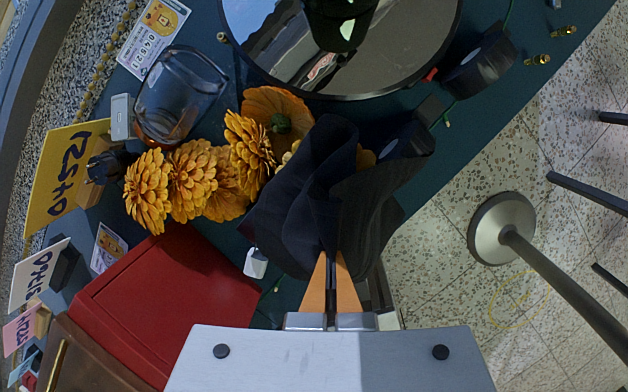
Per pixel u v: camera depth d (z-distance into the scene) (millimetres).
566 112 730
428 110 308
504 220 832
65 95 333
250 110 300
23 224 422
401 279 970
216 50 305
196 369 85
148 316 235
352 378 83
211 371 85
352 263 197
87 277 440
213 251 377
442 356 85
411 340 94
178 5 287
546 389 1150
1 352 649
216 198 337
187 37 301
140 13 292
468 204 864
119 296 224
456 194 858
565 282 534
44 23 253
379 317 469
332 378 83
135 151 353
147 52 309
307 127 279
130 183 269
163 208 269
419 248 927
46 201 284
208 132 338
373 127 321
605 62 649
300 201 253
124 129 296
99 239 407
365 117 318
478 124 307
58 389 229
